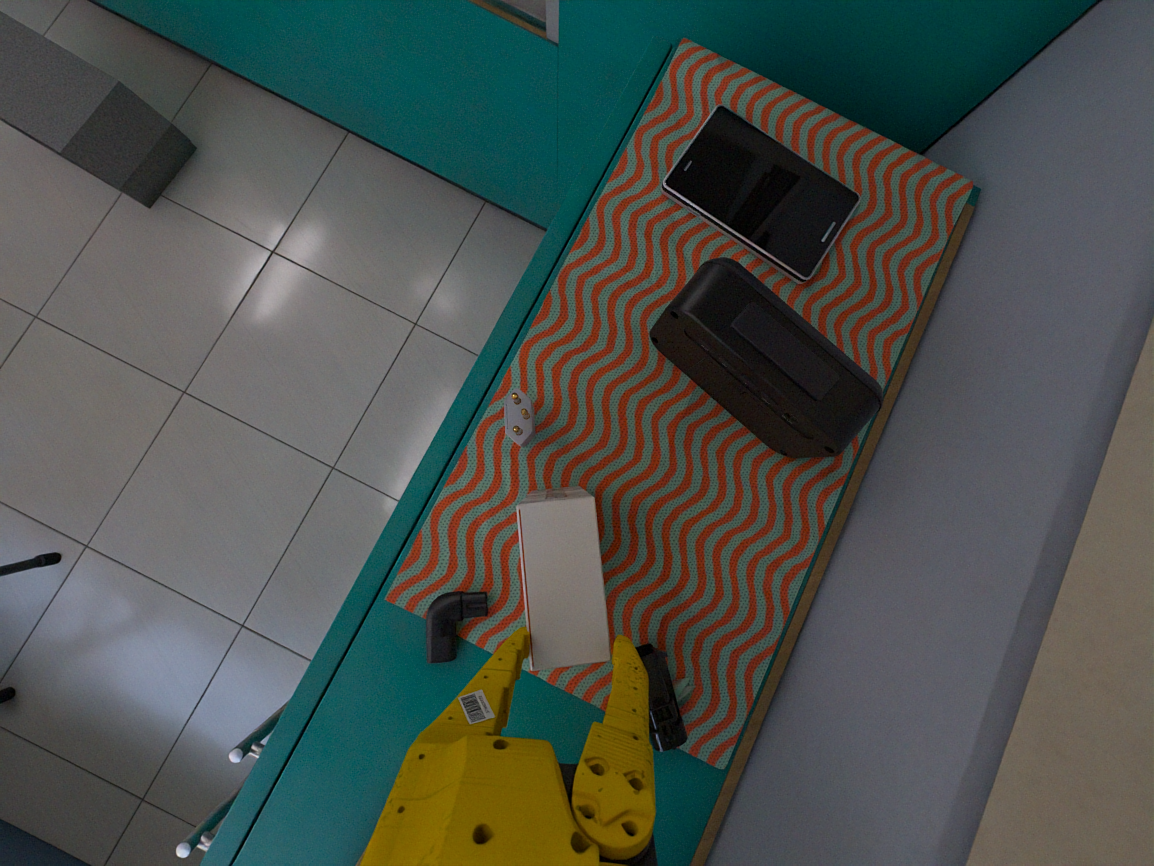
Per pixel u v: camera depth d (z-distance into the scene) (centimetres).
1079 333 21.3
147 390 98.5
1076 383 20.4
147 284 101.1
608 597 28.4
